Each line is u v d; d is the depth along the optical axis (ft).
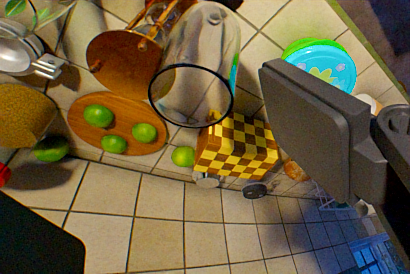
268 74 0.174
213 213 1.481
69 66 0.554
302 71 0.173
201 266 1.113
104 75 0.366
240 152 1.086
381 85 1.706
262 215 1.927
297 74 0.167
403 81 6.797
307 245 2.131
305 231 2.270
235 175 1.209
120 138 0.857
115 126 0.811
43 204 0.560
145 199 1.060
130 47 0.369
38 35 0.429
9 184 0.474
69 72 0.565
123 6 0.565
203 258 1.158
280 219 2.092
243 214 1.741
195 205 1.383
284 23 1.005
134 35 0.359
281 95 0.170
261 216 1.907
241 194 1.880
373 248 3.375
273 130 0.225
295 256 1.885
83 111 0.665
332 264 2.203
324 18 1.089
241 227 1.625
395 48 5.603
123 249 0.776
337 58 1.007
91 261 0.617
